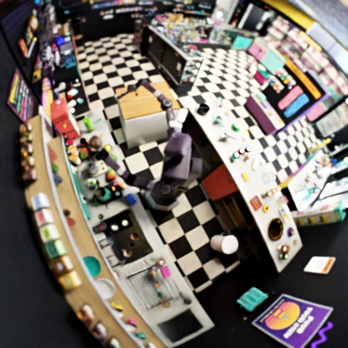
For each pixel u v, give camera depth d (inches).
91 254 34.13
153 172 100.27
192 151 105.60
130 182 47.82
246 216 77.21
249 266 83.07
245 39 159.86
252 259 86.69
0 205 14.96
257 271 72.80
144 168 99.88
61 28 65.41
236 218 86.75
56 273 21.22
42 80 47.83
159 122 86.41
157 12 131.49
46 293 16.03
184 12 142.69
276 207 69.15
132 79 121.19
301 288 40.14
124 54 131.90
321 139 154.00
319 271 40.29
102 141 61.81
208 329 46.57
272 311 38.59
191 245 91.51
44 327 10.30
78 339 14.26
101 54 127.30
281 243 64.16
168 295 49.38
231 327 42.09
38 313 11.34
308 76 77.49
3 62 16.43
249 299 51.17
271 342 25.30
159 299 48.25
